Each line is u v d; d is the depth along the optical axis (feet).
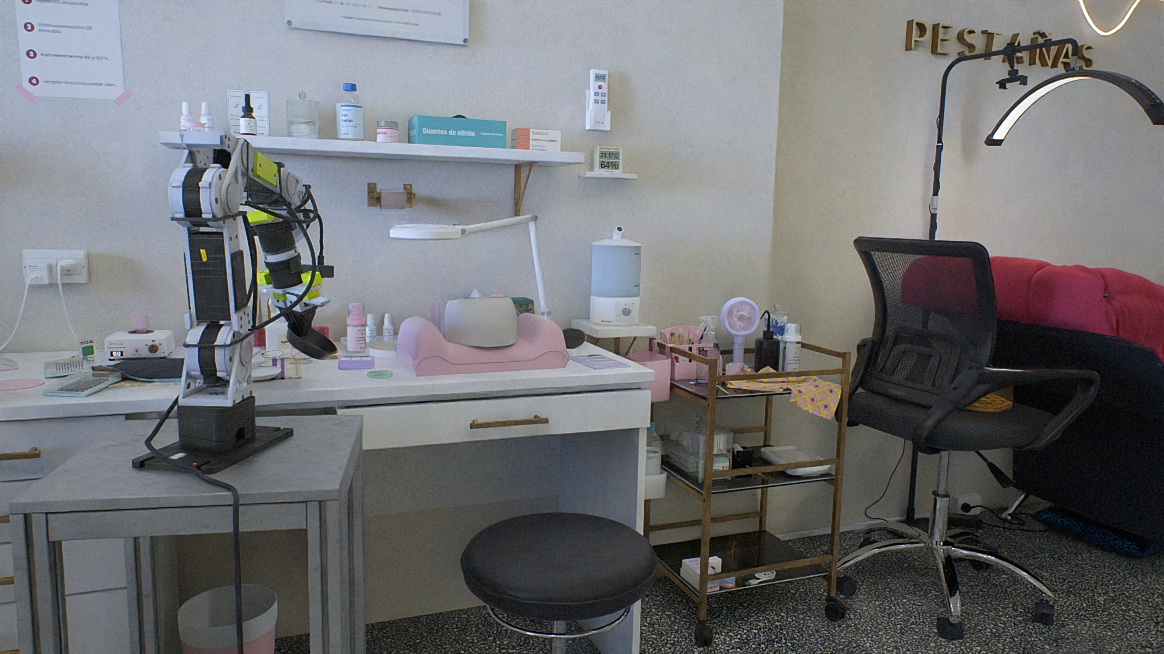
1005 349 8.832
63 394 4.507
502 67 6.801
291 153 6.199
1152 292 6.907
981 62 9.161
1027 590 7.922
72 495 3.286
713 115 7.579
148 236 6.007
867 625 7.167
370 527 6.902
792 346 7.339
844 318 8.929
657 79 7.326
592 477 6.683
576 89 7.061
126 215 5.938
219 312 3.855
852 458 9.228
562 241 7.196
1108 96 9.955
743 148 7.741
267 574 6.640
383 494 6.879
